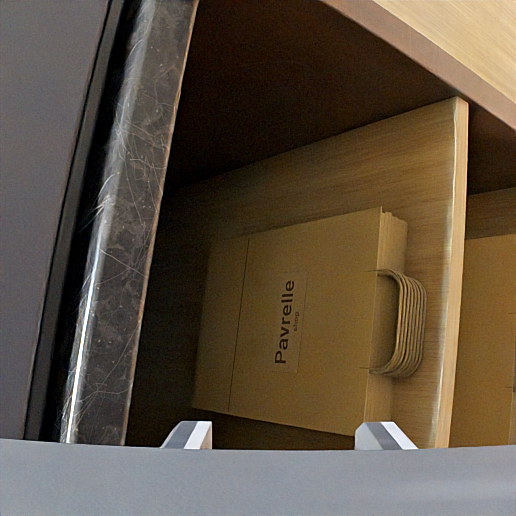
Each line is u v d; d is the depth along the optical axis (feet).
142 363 2.824
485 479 0.221
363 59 1.553
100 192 0.933
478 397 2.093
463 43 2.410
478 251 2.234
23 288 0.846
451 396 1.527
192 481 0.224
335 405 1.620
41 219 0.870
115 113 0.964
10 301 0.832
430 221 1.652
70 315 0.923
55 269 0.928
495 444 1.992
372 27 1.424
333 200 1.997
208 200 2.658
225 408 2.017
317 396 1.683
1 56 0.846
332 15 1.375
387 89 1.695
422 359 1.571
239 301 2.089
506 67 2.623
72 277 0.952
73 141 0.911
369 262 1.640
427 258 1.633
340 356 1.648
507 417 1.981
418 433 1.524
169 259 2.830
